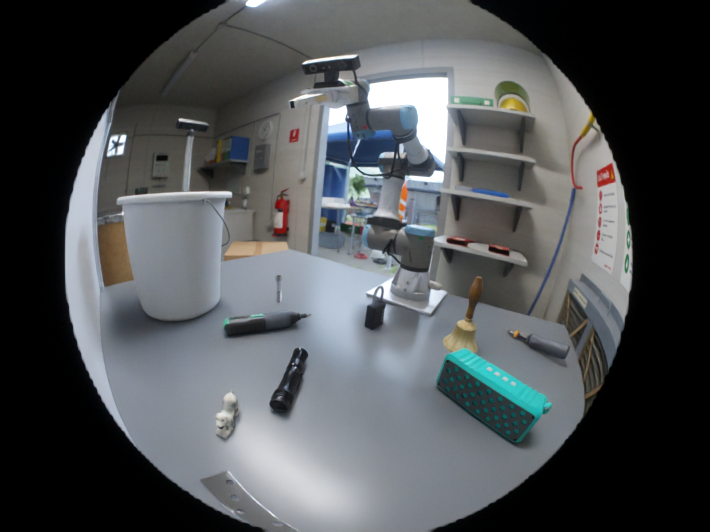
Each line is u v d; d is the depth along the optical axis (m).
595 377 0.272
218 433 0.210
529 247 1.304
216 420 0.213
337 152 6.106
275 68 2.099
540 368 0.359
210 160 2.960
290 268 0.889
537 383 0.317
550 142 1.062
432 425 0.266
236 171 3.076
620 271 0.342
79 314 0.143
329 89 0.399
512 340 0.480
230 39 1.310
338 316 0.570
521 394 0.224
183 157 3.123
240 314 0.519
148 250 0.357
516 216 1.205
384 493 0.164
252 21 1.091
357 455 0.220
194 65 1.611
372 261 3.876
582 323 0.524
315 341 0.458
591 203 0.675
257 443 0.217
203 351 0.366
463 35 1.111
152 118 2.377
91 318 0.232
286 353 0.409
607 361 0.224
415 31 1.259
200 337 0.403
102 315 0.345
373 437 0.249
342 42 1.588
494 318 0.599
